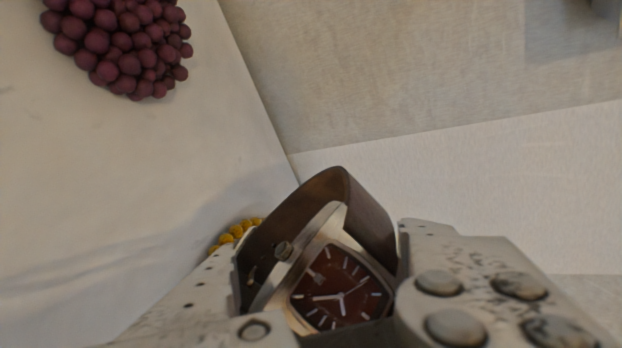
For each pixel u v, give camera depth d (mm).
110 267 145
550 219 285
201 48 219
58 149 132
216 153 219
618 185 251
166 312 63
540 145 250
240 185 239
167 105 186
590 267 303
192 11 215
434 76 243
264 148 276
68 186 134
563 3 197
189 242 189
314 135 304
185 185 191
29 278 118
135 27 146
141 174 165
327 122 292
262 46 268
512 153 260
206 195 206
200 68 215
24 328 115
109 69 136
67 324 127
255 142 264
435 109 258
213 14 235
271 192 277
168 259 174
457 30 222
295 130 307
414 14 223
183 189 189
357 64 254
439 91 249
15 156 119
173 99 191
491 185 282
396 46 239
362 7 230
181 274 181
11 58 121
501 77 231
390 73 251
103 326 140
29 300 117
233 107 243
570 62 214
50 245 125
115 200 151
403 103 262
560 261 308
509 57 222
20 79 123
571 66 215
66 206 132
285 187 301
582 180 257
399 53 241
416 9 221
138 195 162
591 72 214
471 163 275
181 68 176
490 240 59
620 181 249
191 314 62
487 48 223
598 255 292
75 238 134
